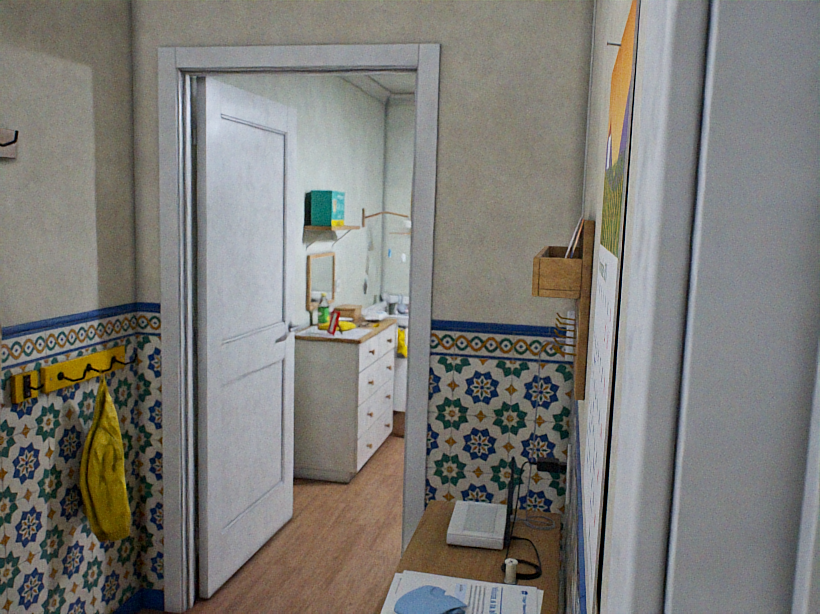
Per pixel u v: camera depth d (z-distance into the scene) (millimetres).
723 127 207
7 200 2111
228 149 2950
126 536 2537
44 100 2235
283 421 3631
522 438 2541
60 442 2394
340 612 2931
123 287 2688
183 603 2890
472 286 2515
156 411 2812
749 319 211
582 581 744
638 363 235
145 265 2751
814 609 206
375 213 6094
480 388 2550
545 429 2522
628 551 234
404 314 6209
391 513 3913
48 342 2312
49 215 2285
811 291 207
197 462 3316
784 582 218
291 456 3749
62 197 2339
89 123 2448
